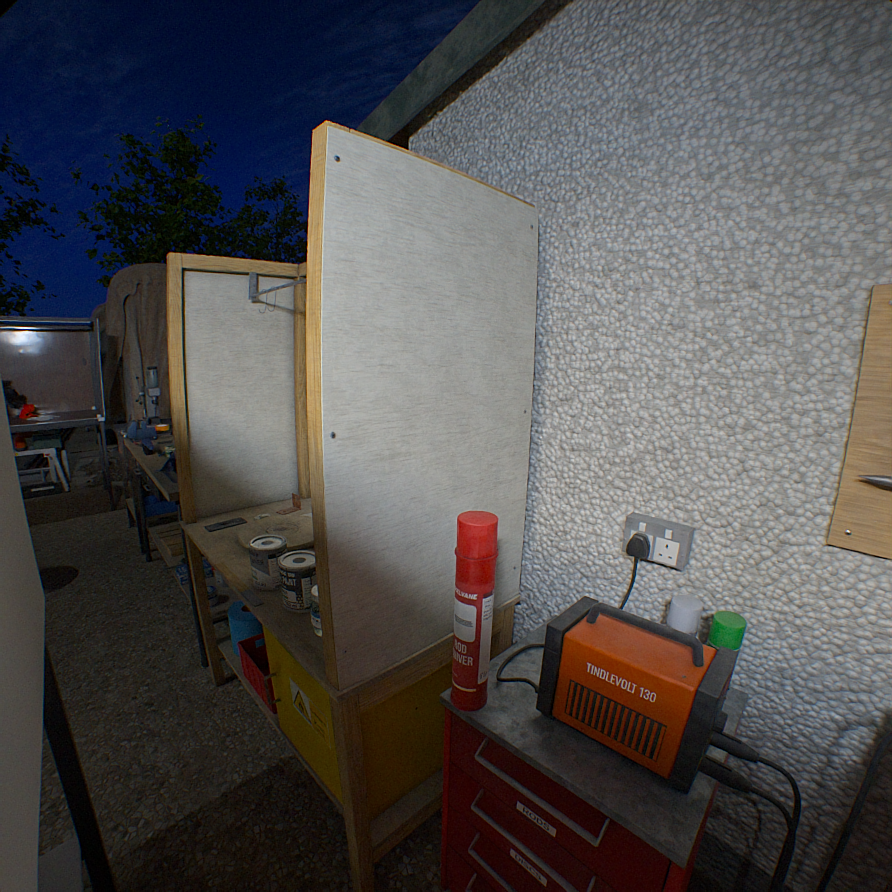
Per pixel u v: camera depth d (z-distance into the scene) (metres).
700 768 0.587
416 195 0.726
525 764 0.721
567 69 0.925
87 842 0.871
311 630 0.975
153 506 2.903
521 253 0.954
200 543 1.388
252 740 1.444
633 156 0.862
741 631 0.726
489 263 0.885
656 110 0.807
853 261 0.629
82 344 3.837
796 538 0.749
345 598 0.762
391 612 0.848
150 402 3.134
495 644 1.185
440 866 1.052
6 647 0.418
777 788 0.799
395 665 0.873
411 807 1.047
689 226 0.812
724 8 0.691
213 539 1.428
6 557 0.507
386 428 0.770
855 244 0.623
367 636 0.812
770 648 0.795
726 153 0.734
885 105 0.573
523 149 1.053
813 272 0.672
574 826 0.615
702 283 0.817
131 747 1.341
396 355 0.759
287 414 1.820
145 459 2.070
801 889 0.785
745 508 0.814
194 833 1.089
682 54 0.751
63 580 2.383
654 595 0.976
